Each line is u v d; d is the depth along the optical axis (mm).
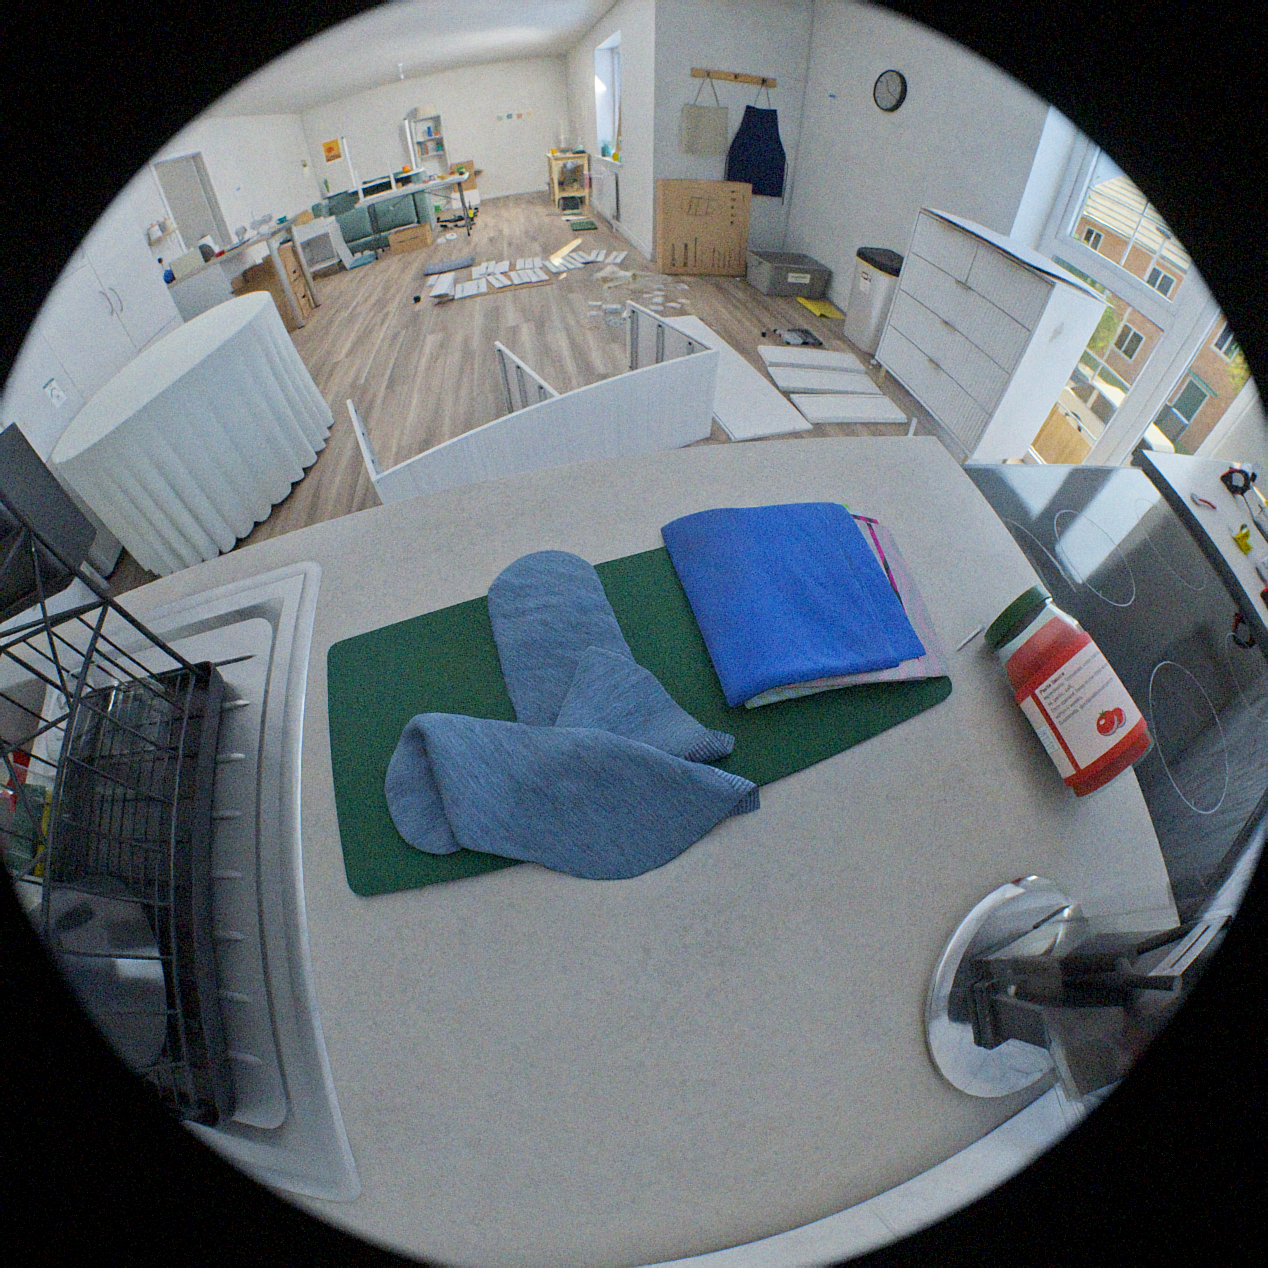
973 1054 162
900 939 220
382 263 3731
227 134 2123
